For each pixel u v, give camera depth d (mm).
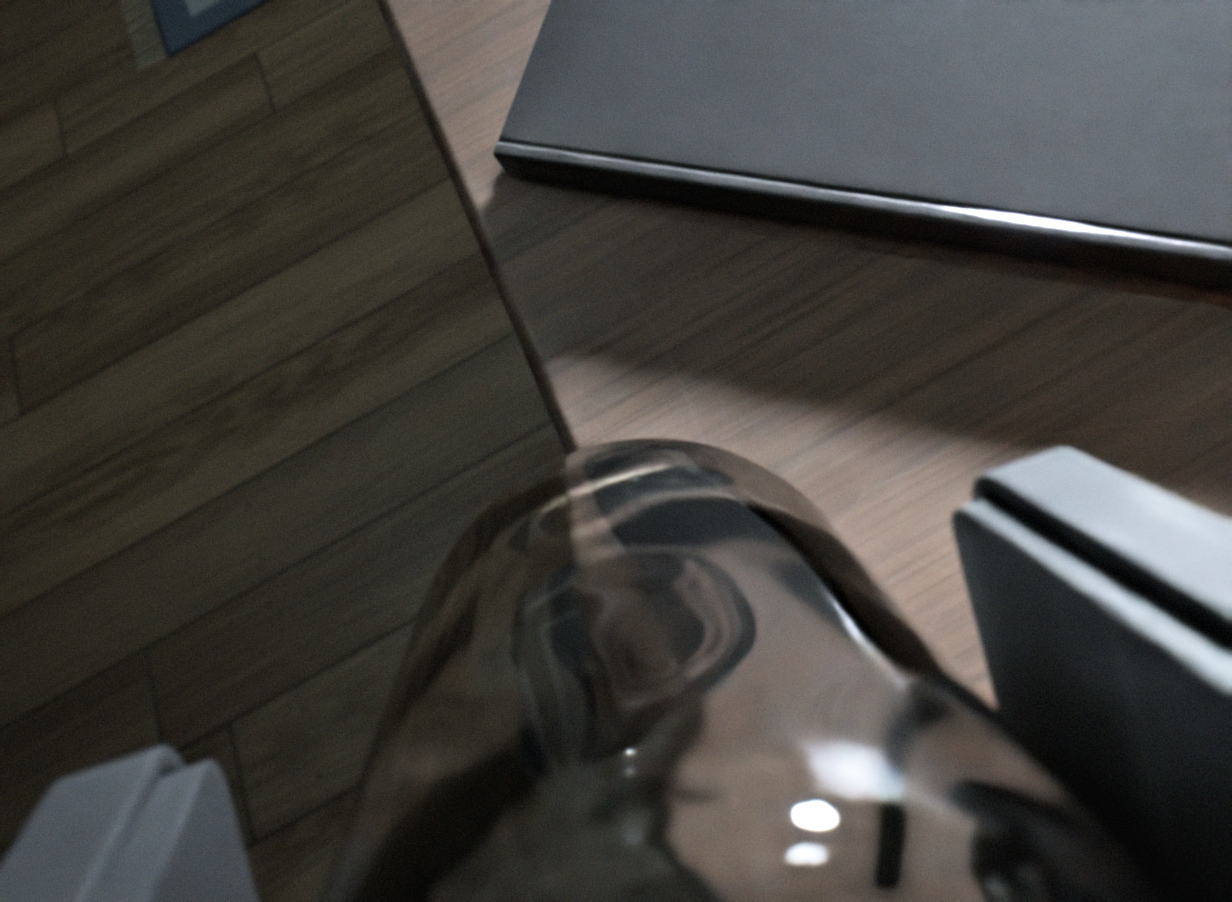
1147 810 53
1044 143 209
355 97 1480
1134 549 54
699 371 216
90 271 1455
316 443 1263
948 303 210
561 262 234
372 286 1340
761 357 214
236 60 1563
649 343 221
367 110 1465
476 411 1233
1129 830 55
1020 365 201
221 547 1233
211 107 1534
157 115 1551
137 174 1511
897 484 197
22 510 1316
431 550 1174
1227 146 200
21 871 51
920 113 218
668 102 233
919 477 197
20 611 1257
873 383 206
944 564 190
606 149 232
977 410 200
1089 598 53
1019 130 211
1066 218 201
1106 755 56
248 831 1090
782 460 204
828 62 228
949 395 202
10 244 1509
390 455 1234
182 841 54
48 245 1492
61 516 1300
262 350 1336
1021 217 204
